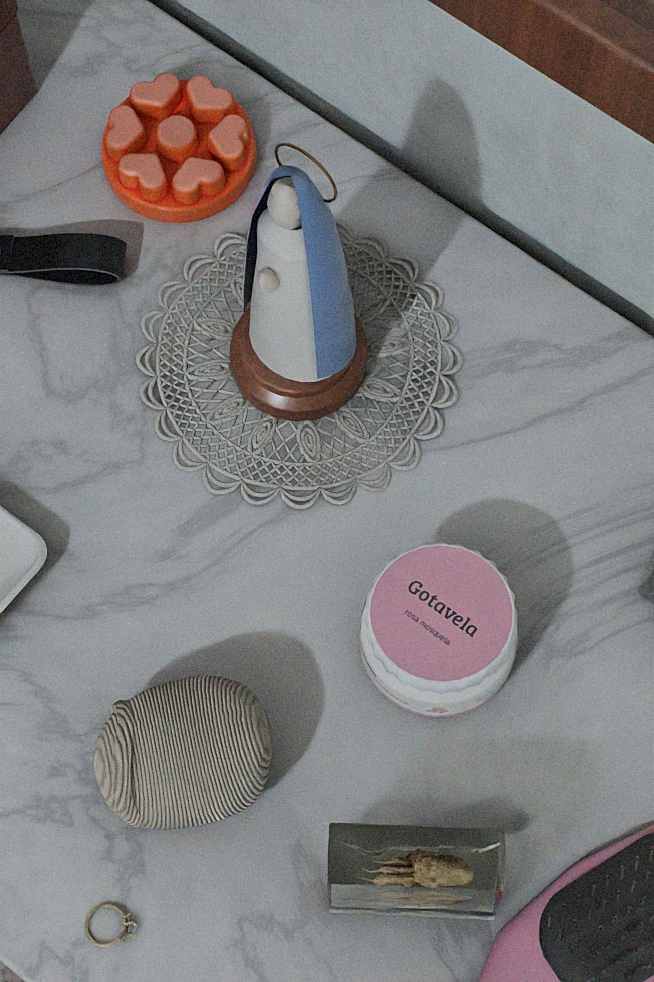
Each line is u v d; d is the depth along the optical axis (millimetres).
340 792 933
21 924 912
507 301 1031
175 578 975
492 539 981
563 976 881
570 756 939
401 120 1056
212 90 1051
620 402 1009
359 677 955
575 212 1011
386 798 932
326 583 973
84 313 1031
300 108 1077
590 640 961
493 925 910
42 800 933
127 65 1088
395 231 1048
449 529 983
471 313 1029
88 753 942
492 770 937
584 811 929
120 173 1036
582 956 883
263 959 905
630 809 930
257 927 910
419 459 997
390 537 982
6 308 1032
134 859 922
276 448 999
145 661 959
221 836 926
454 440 1002
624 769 937
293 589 972
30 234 1048
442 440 1002
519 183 1025
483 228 1048
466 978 901
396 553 979
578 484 992
